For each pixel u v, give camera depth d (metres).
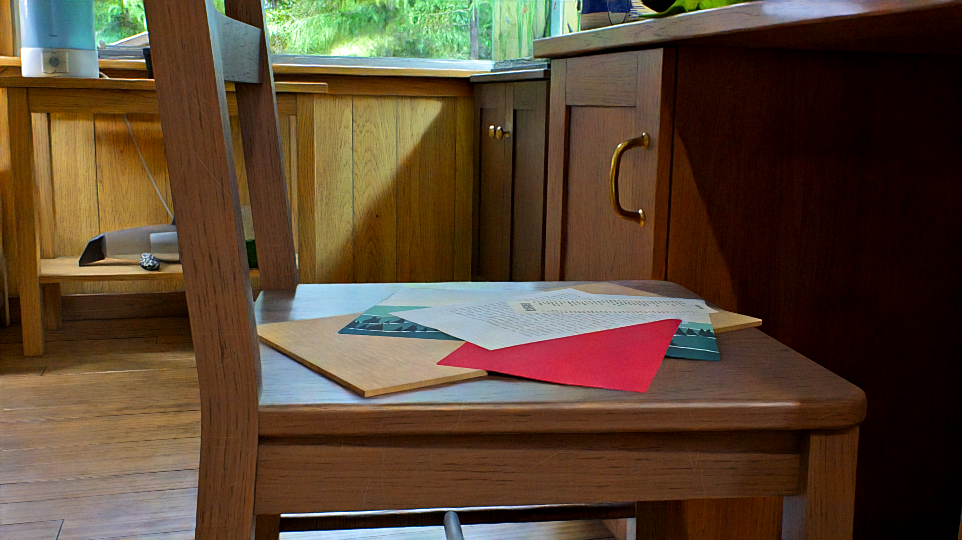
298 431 0.593
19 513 1.484
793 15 0.830
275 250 0.938
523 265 2.470
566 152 1.463
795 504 0.657
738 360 0.715
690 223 1.174
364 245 2.949
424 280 3.019
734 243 1.195
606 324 0.799
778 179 1.196
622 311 0.849
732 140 1.170
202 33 0.545
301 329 0.767
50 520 1.462
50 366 2.283
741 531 1.273
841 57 1.190
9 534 1.413
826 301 1.246
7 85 2.233
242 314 0.575
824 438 0.634
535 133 2.323
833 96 1.197
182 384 2.164
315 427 0.593
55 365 2.293
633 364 0.693
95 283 2.759
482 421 0.603
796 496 0.655
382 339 0.740
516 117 2.492
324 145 2.864
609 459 0.631
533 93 2.329
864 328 1.269
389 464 0.612
